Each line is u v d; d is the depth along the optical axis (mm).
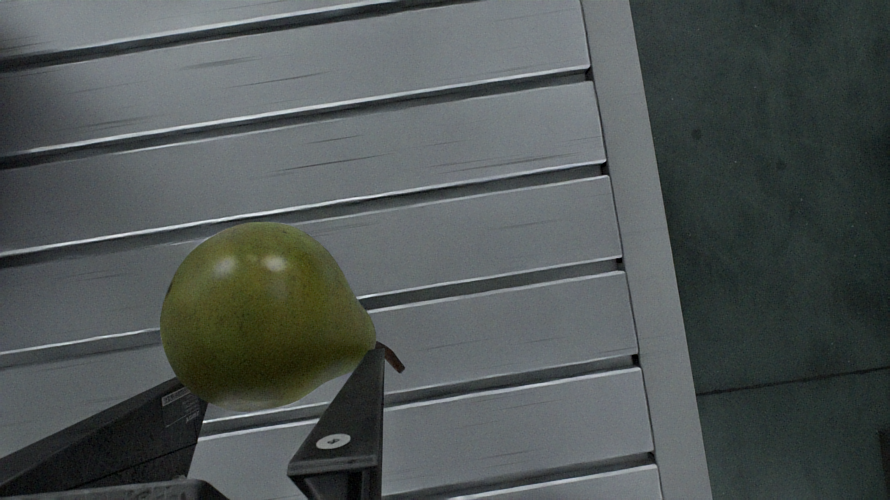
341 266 300
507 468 298
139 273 299
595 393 300
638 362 313
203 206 300
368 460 104
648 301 305
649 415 303
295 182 301
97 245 311
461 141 303
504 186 315
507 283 313
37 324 297
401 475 297
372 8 312
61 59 314
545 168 303
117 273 298
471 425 298
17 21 302
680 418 303
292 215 313
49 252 310
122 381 297
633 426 299
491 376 300
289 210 302
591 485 298
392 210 301
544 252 302
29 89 301
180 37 310
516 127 304
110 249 311
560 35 306
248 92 302
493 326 300
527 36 305
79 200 299
